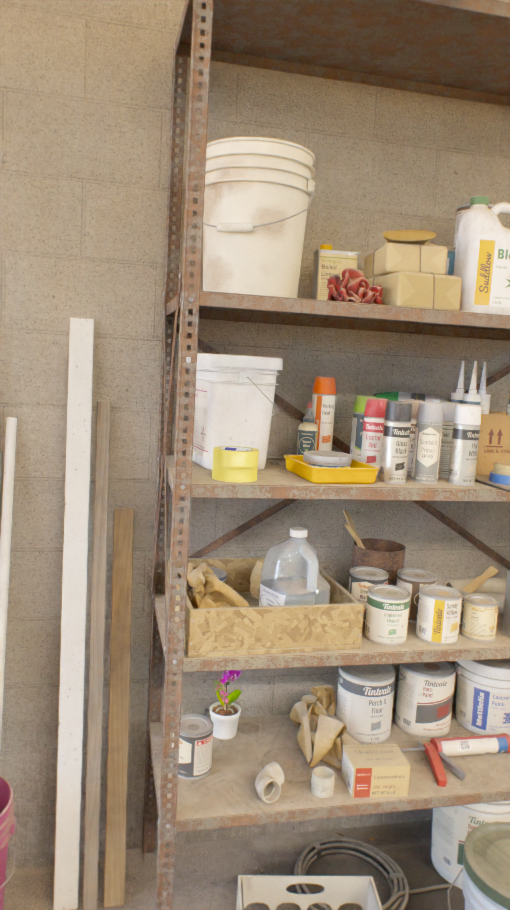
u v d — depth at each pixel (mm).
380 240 2026
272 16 1636
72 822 1871
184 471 1507
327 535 2118
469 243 1673
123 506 1971
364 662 1670
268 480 1614
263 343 1993
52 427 1899
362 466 1719
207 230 1664
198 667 1580
